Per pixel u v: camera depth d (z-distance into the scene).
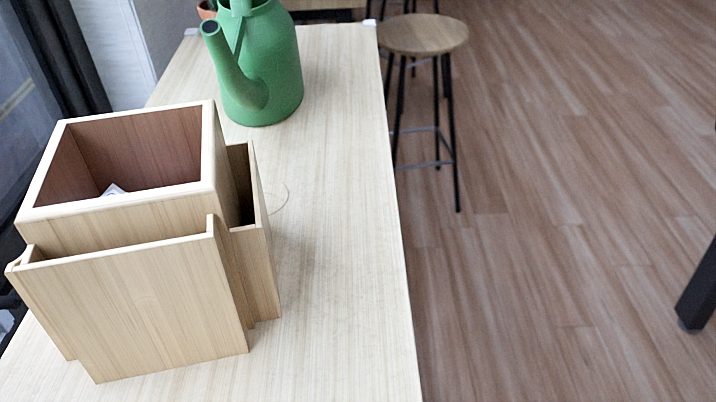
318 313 0.467
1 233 0.696
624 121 2.687
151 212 0.356
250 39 0.644
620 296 1.830
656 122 2.669
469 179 2.369
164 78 0.836
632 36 3.475
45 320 0.404
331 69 0.838
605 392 1.559
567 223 2.124
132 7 0.866
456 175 2.089
